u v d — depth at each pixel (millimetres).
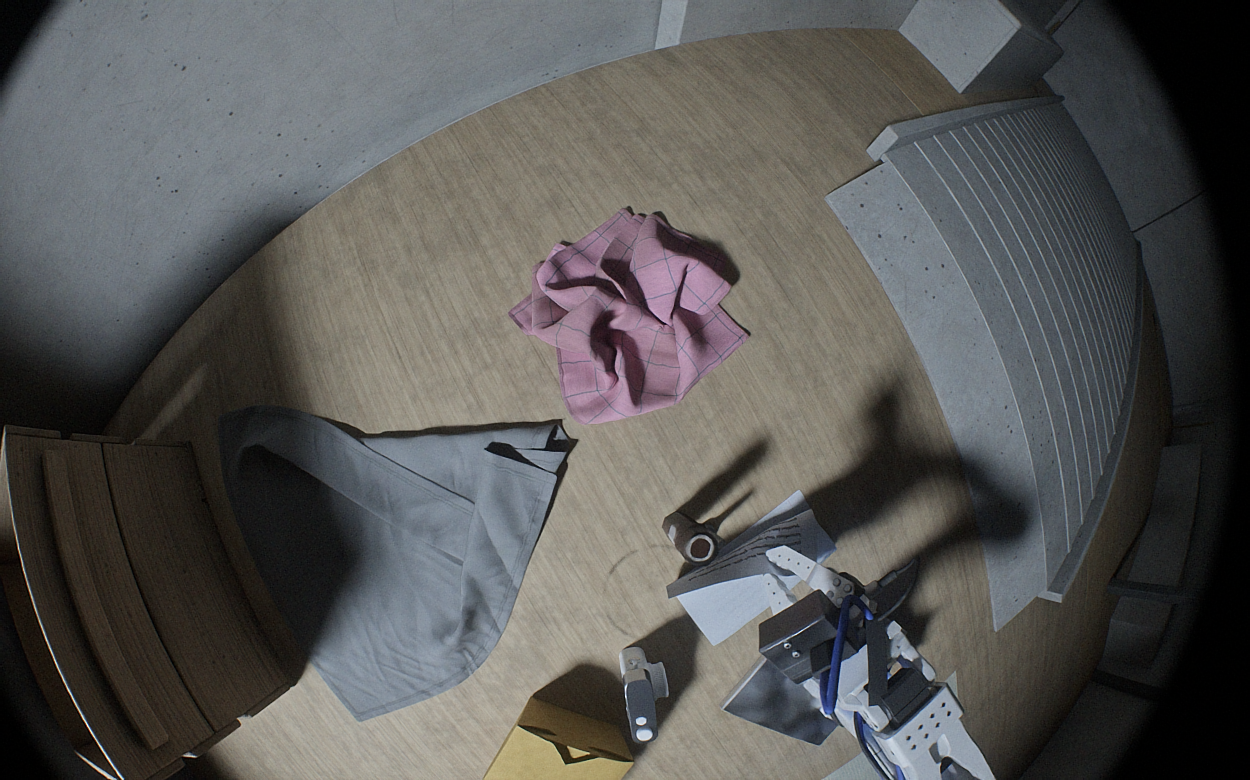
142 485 242
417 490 334
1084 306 316
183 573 248
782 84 398
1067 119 432
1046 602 291
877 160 351
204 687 190
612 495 336
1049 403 291
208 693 189
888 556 321
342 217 376
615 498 335
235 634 271
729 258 363
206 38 142
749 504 332
